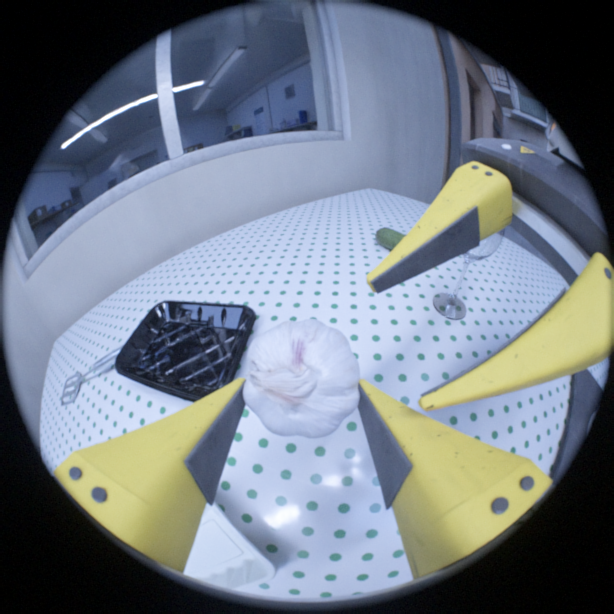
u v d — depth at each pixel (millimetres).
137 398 235
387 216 633
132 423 203
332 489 155
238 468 175
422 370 242
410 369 247
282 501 147
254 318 310
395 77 654
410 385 231
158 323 328
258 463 180
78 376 248
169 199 539
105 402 221
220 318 333
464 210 64
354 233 545
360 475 162
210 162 555
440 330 284
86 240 391
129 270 558
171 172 523
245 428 212
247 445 196
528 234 60
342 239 522
